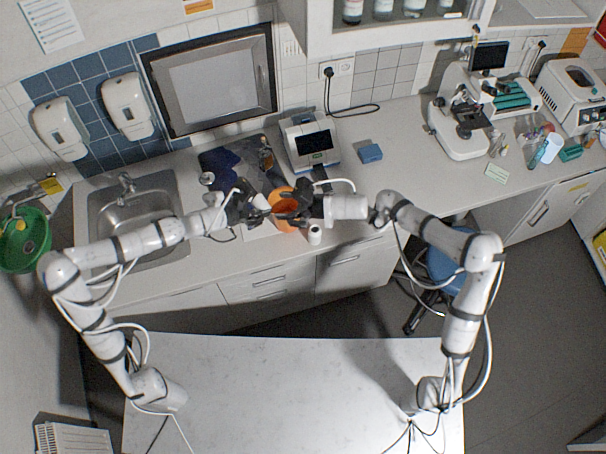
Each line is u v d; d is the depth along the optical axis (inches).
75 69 48.05
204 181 65.28
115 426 80.68
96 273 58.80
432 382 42.23
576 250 98.13
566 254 97.68
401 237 70.08
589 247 93.36
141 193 65.05
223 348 56.94
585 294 92.50
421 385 43.18
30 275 73.32
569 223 101.81
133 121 54.45
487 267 36.88
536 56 72.09
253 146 68.66
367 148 66.65
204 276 58.66
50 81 47.95
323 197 48.35
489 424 80.01
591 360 84.72
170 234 41.65
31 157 57.70
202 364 55.90
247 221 48.79
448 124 68.09
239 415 52.78
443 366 55.25
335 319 91.79
